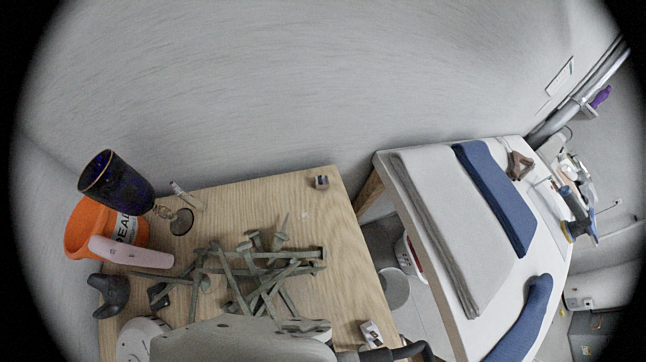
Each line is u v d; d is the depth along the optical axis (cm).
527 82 24.8
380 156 32.9
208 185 26.6
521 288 17.7
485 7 10.4
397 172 30.7
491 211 28.2
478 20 12.2
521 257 21.1
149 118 12.4
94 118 7.9
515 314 14.9
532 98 32.7
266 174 29.8
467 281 17.6
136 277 13.2
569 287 64.7
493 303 16.8
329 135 26.1
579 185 46.9
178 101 12.8
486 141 46.3
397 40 14.7
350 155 32.9
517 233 22.9
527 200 32.3
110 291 9.3
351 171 38.9
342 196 26.6
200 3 6.9
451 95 24.7
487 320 15.2
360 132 27.6
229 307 13.8
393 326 15.9
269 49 12.6
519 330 12.5
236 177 27.5
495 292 16.7
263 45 12.1
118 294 9.6
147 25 5.9
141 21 5.4
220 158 22.3
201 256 15.9
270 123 20.4
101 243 7.5
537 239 24.5
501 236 22.4
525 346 10.3
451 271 20.1
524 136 74.2
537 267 20.1
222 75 13.0
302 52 13.9
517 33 13.1
